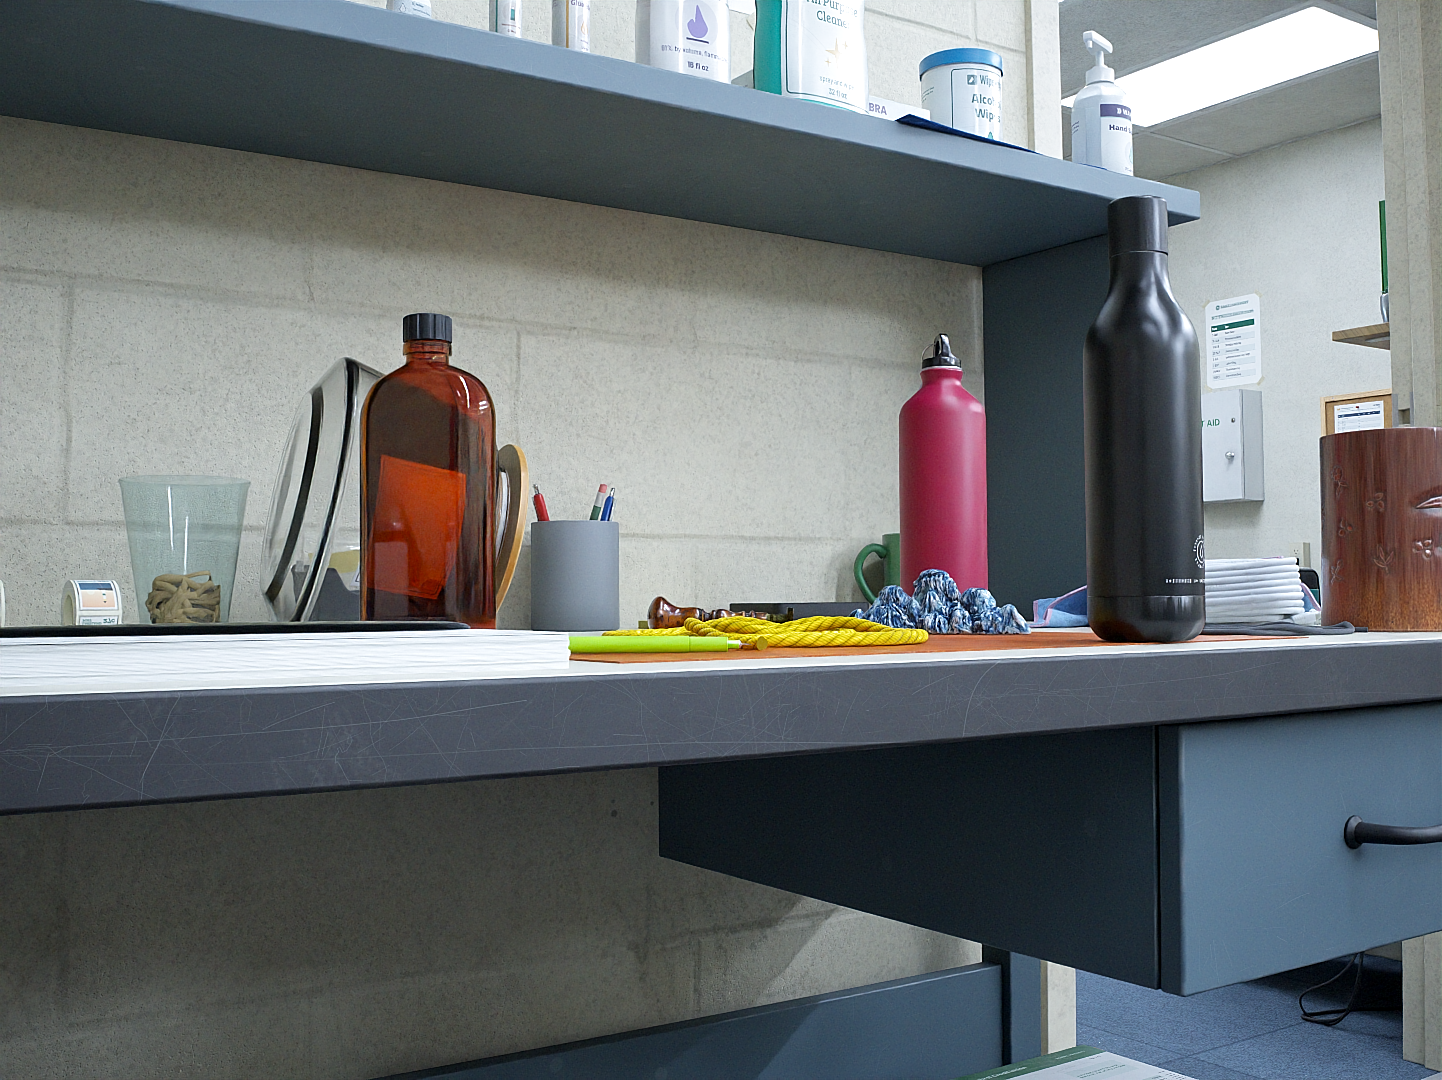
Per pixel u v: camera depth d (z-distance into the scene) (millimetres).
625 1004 1455
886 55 1690
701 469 1528
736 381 1557
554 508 1432
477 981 1369
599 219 1472
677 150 1282
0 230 1164
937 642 907
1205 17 4724
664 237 1514
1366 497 1078
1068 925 900
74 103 1135
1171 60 5121
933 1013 1566
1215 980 841
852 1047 1504
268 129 1209
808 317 1613
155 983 1209
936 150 1320
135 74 1075
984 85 1574
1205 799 841
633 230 1493
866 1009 1516
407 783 546
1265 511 6127
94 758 485
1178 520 861
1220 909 845
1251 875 862
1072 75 5269
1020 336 1687
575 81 1118
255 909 1258
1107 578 873
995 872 954
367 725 538
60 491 1184
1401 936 947
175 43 1016
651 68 1156
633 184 1387
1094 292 1594
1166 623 857
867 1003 1517
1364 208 5753
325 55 1045
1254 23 4765
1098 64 1561
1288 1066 2535
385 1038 1317
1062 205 1469
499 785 1389
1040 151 1807
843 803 1087
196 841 1233
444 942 1353
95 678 525
